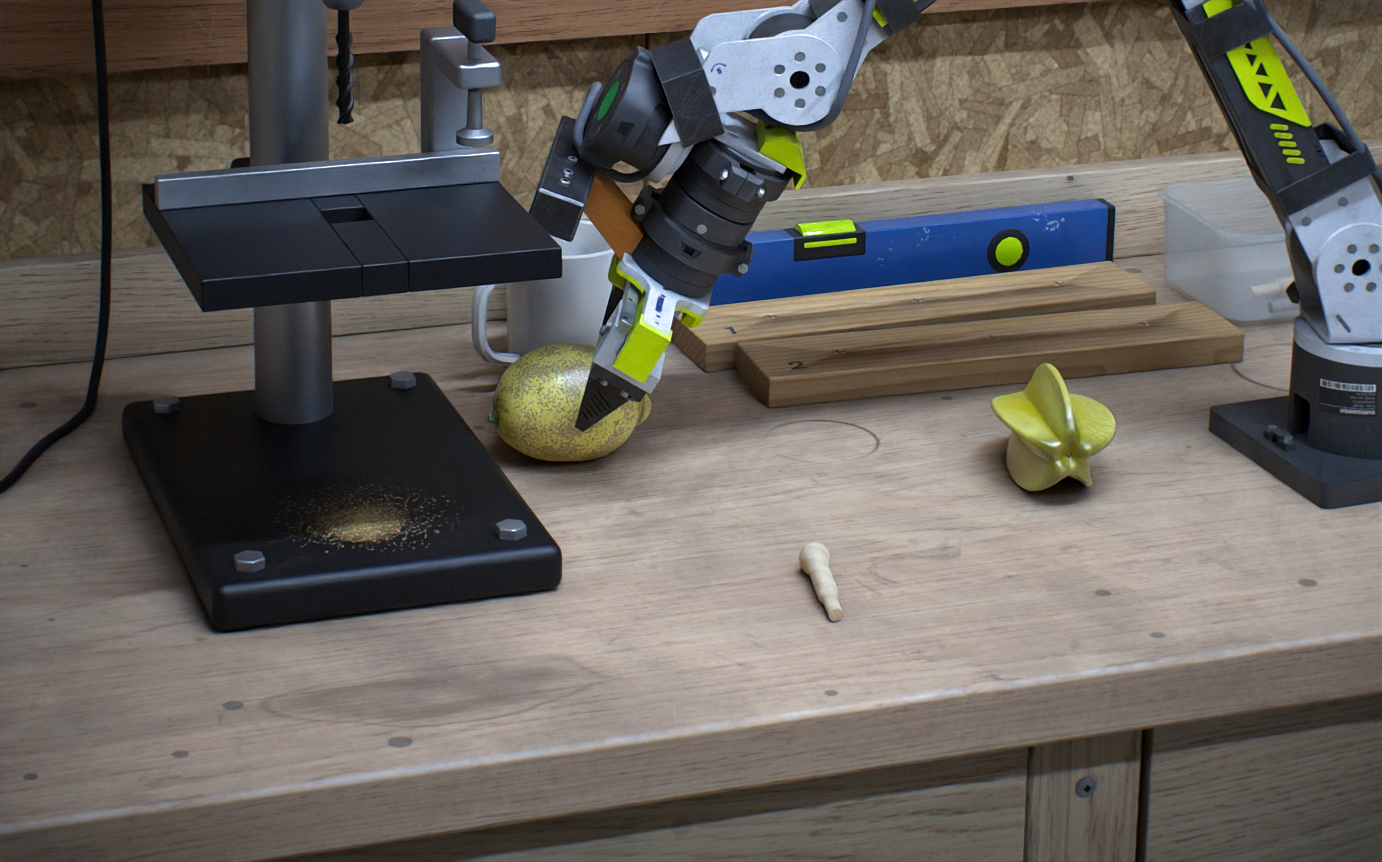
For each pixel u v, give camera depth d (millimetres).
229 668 1770
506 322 2302
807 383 2156
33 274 2184
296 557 1842
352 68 2239
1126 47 2433
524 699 1741
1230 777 1878
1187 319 2269
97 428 2099
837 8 1941
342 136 2249
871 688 1761
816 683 1765
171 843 1630
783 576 1898
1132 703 1799
